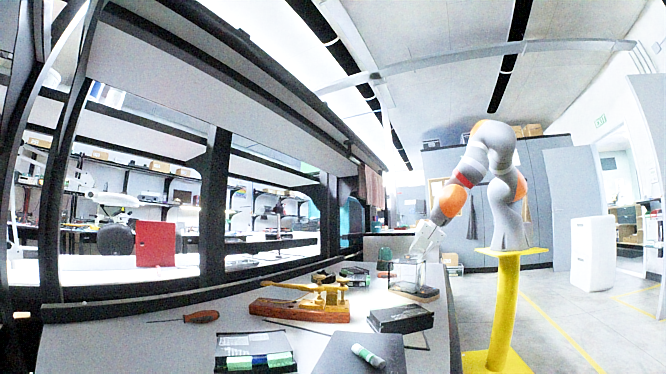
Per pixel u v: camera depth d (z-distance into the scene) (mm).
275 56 2119
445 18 1407
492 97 2431
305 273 830
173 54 251
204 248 583
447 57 1712
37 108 252
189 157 771
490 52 1480
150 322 276
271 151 5345
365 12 1506
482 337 1137
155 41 215
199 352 241
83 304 224
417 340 278
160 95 380
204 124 3673
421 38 1726
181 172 3334
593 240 1091
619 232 1723
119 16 154
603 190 1533
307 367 234
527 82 1928
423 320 310
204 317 337
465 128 3651
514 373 636
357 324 368
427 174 3726
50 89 240
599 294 890
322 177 1288
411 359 232
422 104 3011
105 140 520
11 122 147
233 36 262
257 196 5148
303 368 232
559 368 486
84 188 1918
